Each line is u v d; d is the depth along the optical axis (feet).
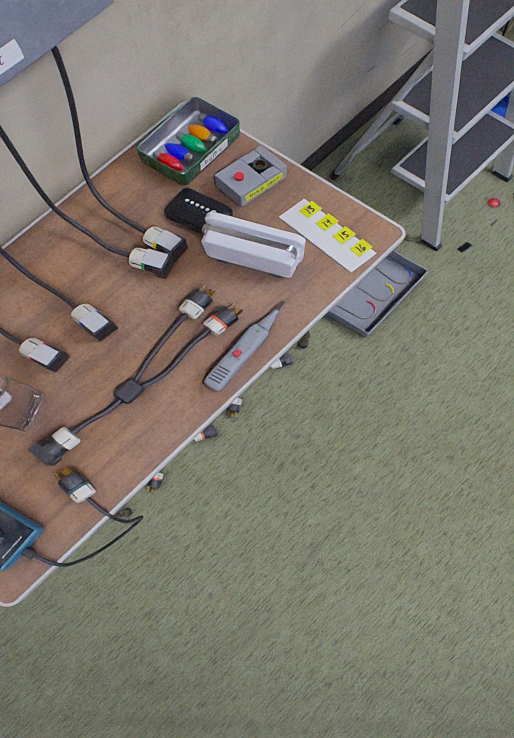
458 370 5.953
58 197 3.489
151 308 3.322
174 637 5.317
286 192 3.509
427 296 6.145
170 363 3.245
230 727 5.143
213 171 3.539
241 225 3.001
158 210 3.472
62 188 3.452
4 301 3.323
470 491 5.660
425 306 6.118
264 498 5.625
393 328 6.056
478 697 5.220
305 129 5.534
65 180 3.417
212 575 5.449
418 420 5.824
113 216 3.459
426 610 5.393
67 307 3.318
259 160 3.394
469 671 5.271
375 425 5.807
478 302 6.135
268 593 5.416
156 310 3.319
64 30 2.312
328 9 4.179
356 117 6.317
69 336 3.277
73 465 3.104
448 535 5.558
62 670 5.241
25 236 3.422
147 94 3.381
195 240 3.427
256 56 3.940
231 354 3.159
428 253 6.265
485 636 5.344
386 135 6.614
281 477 5.674
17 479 3.083
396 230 3.455
